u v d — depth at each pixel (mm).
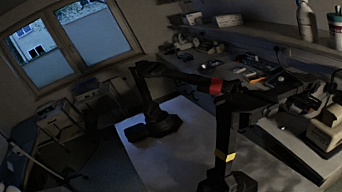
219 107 378
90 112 2735
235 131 372
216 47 1815
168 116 970
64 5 1969
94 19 2237
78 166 2148
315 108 551
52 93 2459
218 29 1251
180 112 1093
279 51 1150
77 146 2566
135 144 950
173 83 2987
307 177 732
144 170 772
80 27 2233
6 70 2066
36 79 2412
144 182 708
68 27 2181
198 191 596
